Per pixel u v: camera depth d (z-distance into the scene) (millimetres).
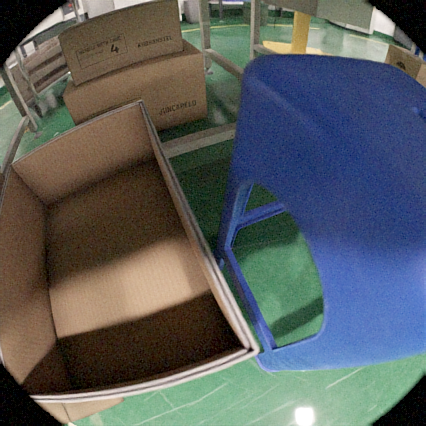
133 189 420
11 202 273
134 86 666
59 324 283
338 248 129
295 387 399
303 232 163
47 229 379
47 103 1208
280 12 2482
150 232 371
